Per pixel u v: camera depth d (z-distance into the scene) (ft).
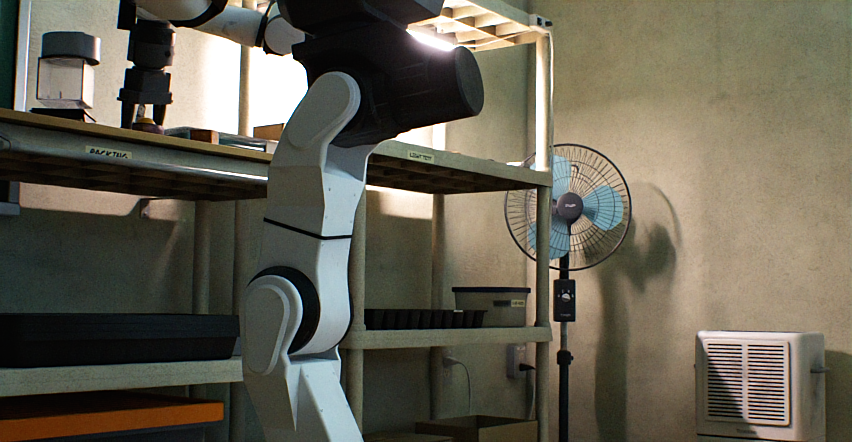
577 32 13.029
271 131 9.001
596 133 12.756
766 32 11.587
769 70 11.533
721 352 10.530
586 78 12.900
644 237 12.266
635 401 12.161
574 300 11.631
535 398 10.290
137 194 8.163
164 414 6.530
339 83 5.369
